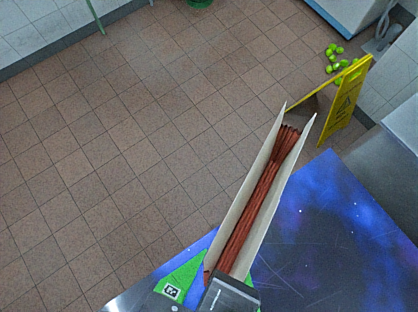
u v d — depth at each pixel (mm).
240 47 2125
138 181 1783
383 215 967
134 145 1863
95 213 1717
